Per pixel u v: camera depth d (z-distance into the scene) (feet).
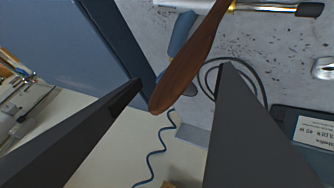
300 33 0.920
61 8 1.501
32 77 4.431
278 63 1.085
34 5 1.667
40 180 0.190
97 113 0.263
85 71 2.257
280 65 1.089
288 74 1.110
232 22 1.026
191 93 1.680
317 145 1.092
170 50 1.268
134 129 2.725
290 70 1.085
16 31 2.323
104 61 1.824
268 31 0.976
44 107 3.903
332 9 0.805
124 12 1.362
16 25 2.185
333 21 0.833
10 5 1.884
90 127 0.250
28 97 4.372
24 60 3.128
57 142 0.208
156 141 2.469
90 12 1.473
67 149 0.218
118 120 2.953
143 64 1.986
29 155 0.196
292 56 1.019
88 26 1.504
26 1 1.682
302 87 1.135
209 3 0.927
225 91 0.211
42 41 2.182
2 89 5.096
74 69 2.381
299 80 1.108
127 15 1.369
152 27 1.334
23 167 0.179
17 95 4.604
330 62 0.913
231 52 1.172
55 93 4.087
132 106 2.401
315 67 0.944
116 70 1.846
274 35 0.978
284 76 1.132
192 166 2.110
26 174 0.180
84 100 3.593
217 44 1.176
